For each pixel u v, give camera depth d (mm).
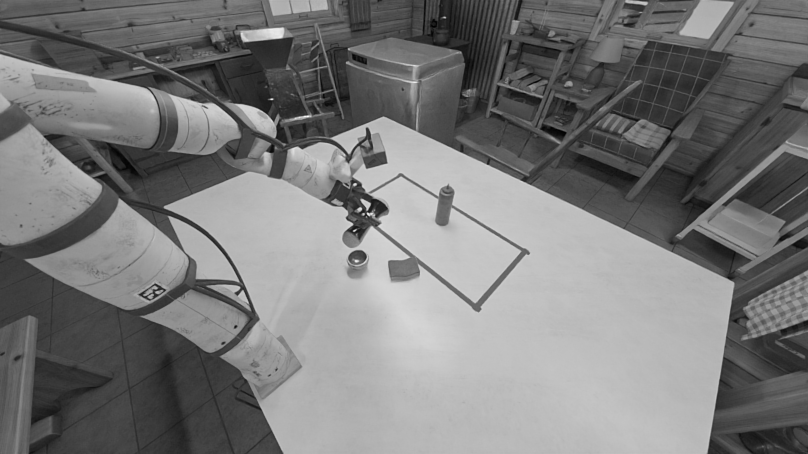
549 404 625
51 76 237
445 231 1019
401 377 667
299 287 850
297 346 721
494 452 564
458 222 1053
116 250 261
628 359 693
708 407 616
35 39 1912
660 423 596
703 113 2077
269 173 465
